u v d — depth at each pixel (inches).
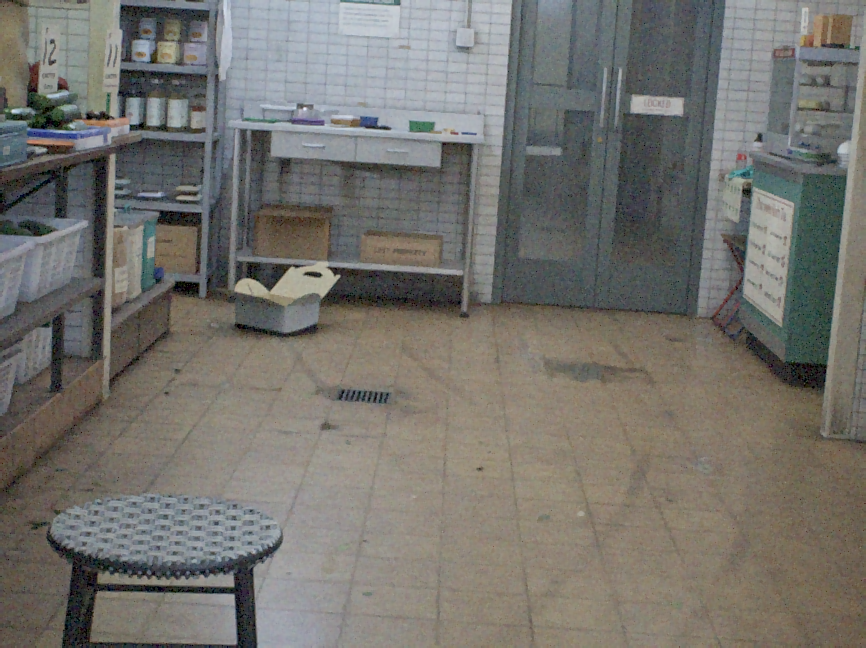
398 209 306.20
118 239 218.35
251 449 182.88
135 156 305.48
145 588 97.96
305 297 257.84
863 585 146.67
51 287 160.42
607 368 248.02
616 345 269.91
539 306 309.47
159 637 122.59
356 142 285.60
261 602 131.89
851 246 203.69
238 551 88.38
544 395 224.13
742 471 187.18
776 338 247.78
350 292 309.08
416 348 254.98
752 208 273.70
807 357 241.49
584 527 159.79
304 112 290.46
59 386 180.13
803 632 132.93
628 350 265.69
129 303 228.81
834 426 207.66
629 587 141.82
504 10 299.55
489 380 232.46
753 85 300.98
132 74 302.89
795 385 243.25
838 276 206.54
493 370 240.41
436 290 308.69
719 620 134.59
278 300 268.76
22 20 172.85
